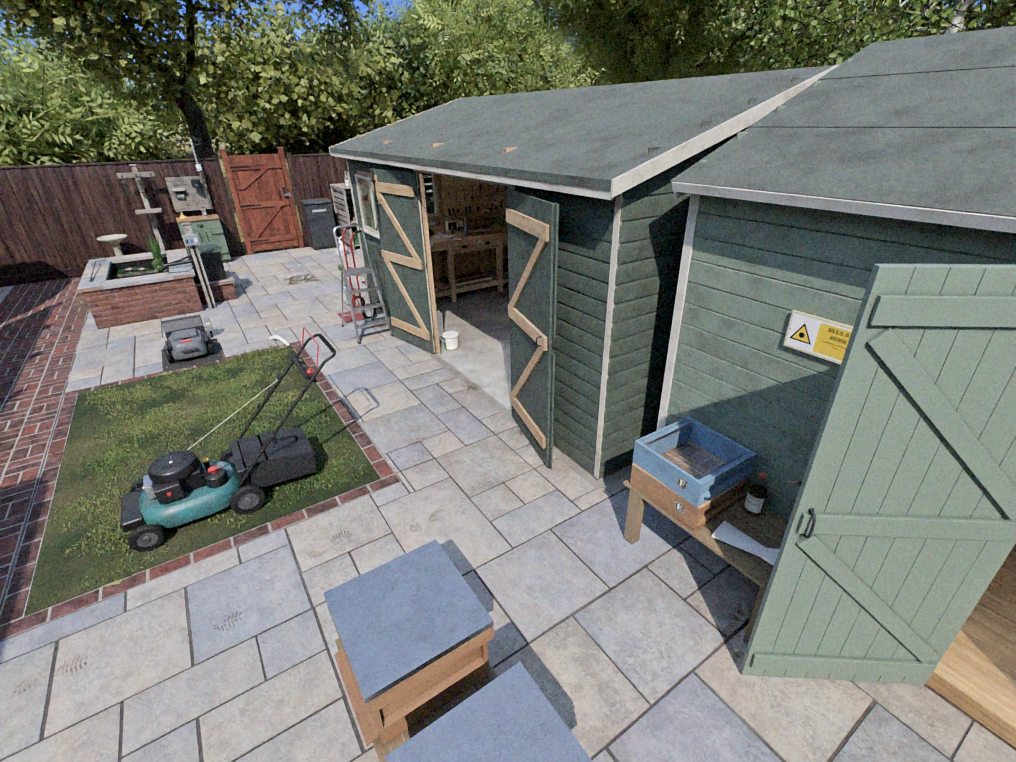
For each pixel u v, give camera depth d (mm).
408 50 33536
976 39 2568
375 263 6432
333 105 28911
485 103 5800
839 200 1884
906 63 2624
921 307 1421
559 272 3267
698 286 2714
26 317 6775
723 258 2540
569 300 3261
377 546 3047
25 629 2567
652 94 3838
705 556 2952
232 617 2615
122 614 2640
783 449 2554
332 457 3860
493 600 2694
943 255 1799
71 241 8369
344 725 2142
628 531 3021
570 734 1518
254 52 27174
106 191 8371
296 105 28650
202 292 7119
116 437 4137
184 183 8847
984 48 2454
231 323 6495
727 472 2538
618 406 3350
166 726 2145
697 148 2686
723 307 2619
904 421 1620
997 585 2749
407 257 5178
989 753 2023
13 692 2280
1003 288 1399
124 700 2248
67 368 5332
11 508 3383
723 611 2620
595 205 2821
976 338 1473
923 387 1540
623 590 2744
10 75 24585
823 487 1766
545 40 36005
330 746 2070
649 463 2714
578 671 2342
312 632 2535
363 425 4269
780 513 2677
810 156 2207
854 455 1694
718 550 2453
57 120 23913
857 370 1545
